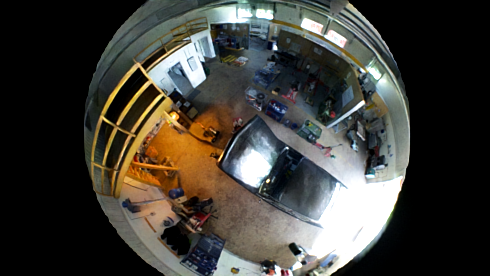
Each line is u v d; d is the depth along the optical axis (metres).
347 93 3.131
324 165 3.555
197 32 4.276
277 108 3.620
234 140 1.959
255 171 2.224
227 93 5.071
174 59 3.164
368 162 3.185
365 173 2.943
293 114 4.559
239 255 2.080
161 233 1.249
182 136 4.112
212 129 4.004
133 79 2.513
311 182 2.110
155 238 0.897
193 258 0.943
